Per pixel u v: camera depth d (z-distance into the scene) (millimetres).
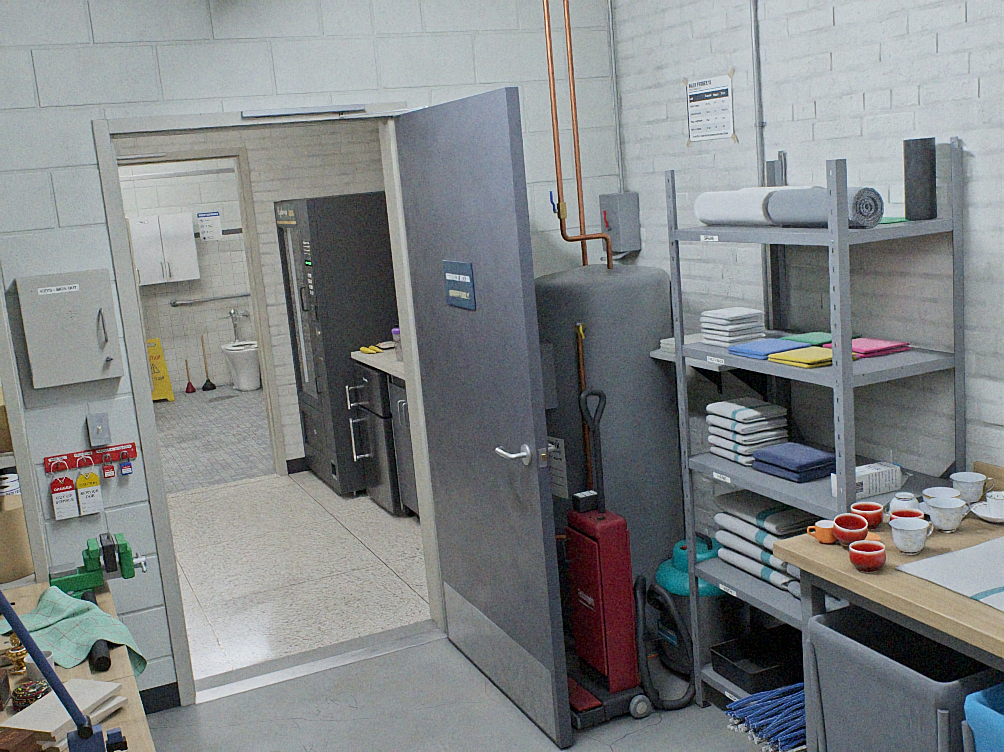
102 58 3770
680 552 3987
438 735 3785
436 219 3917
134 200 10558
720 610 3883
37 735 2050
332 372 6541
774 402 3911
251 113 3957
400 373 5724
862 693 2618
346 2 4092
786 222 3148
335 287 6481
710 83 3959
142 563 2917
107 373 3830
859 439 3540
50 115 3726
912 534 2611
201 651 4659
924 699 2409
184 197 10746
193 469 7791
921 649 2913
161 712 4136
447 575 4426
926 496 2888
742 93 3807
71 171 3777
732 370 3865
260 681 4315
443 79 4287
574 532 3825
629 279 4063
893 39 3148
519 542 3668
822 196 2984
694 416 4398
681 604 3937
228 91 3958
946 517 2742
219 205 10894
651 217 4468
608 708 3744
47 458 3854
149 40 3825
